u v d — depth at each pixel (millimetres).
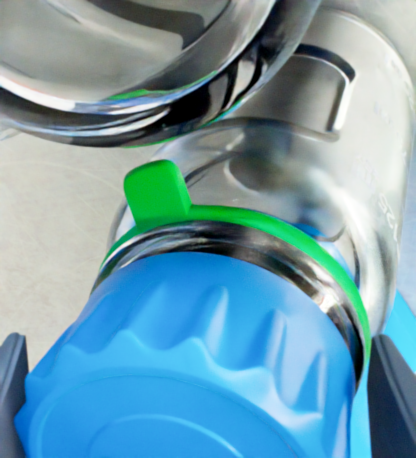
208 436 125
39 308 325
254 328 128
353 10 232
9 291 325
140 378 123
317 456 123
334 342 140
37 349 337
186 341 120
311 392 125
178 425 126
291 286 140
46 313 325
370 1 230
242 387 120
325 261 148
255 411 120
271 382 120
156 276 137
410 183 255
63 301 320
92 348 126
